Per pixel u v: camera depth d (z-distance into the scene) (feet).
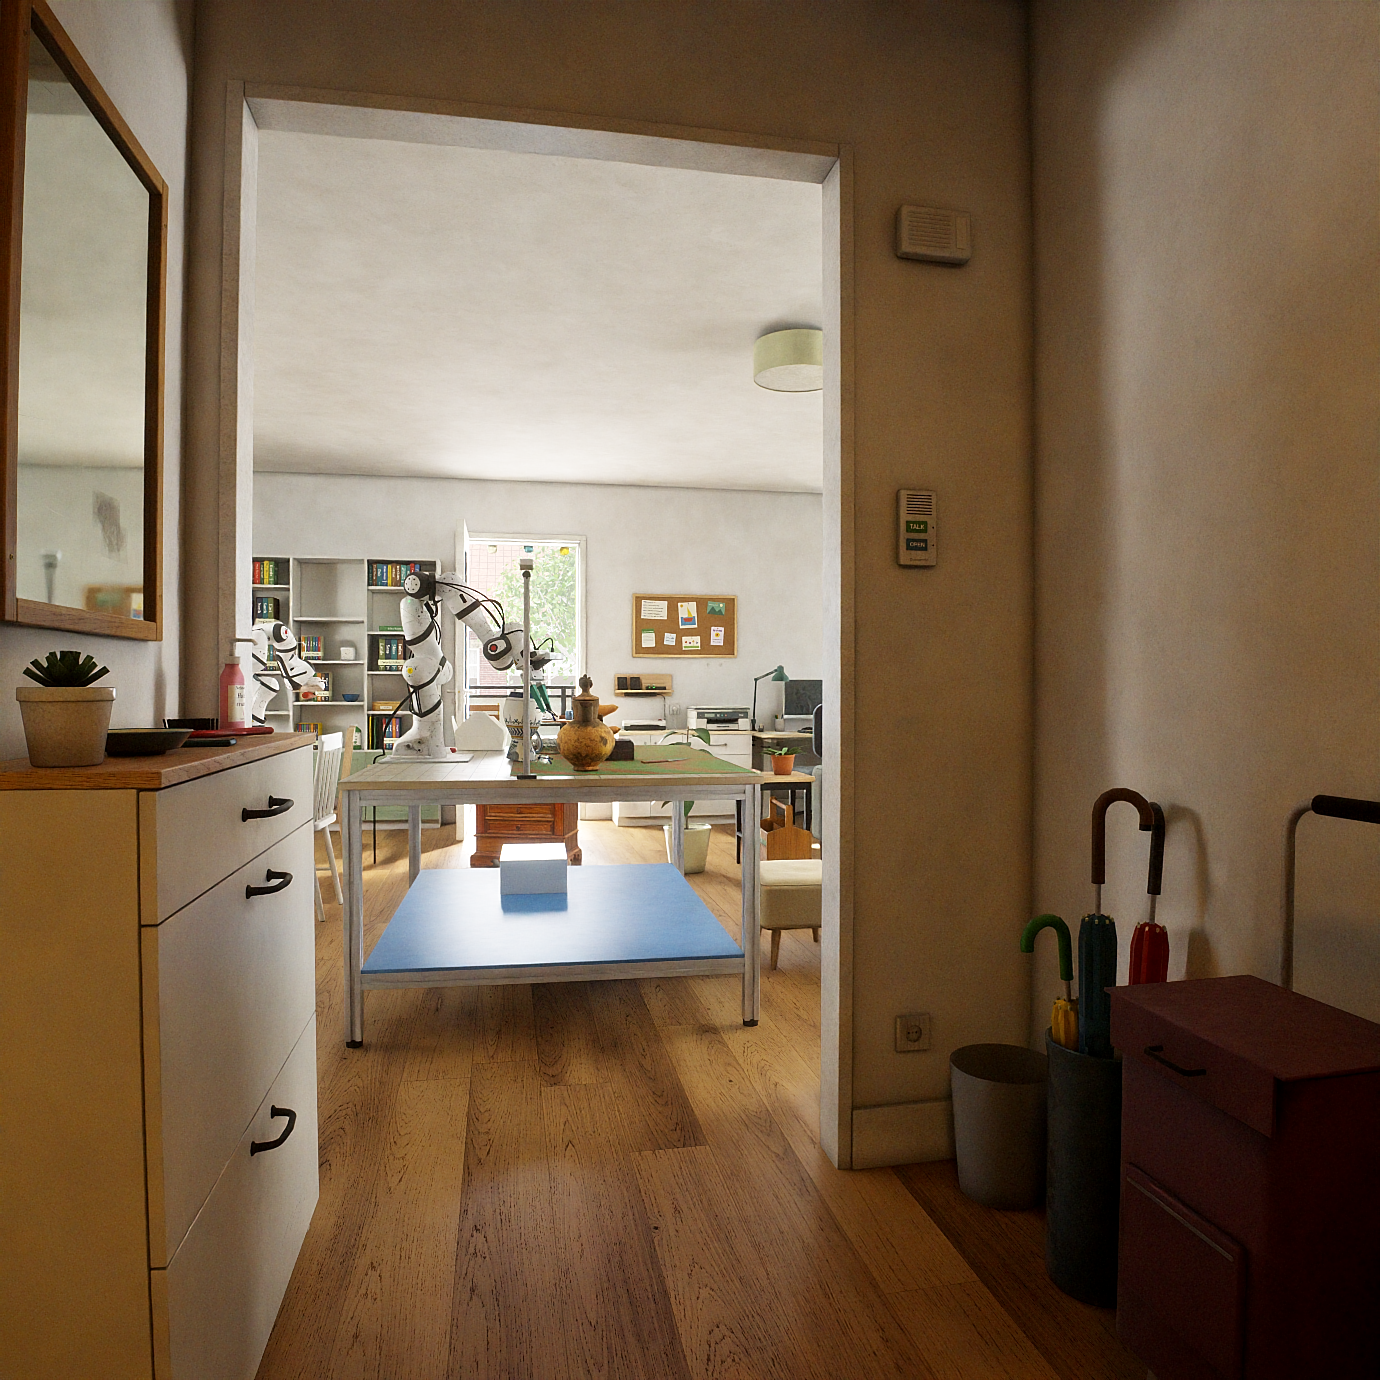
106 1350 3.338
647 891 13.110
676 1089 8.472
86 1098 3.324
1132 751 6.162
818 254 11.904
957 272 7.188
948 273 7.174
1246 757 5.188
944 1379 4.828
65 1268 3.311
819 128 6.968
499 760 12.057
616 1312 5.385
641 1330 5.230
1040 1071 6.881
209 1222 3.894
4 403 3.721
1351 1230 3.421
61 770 3.332
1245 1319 3.550
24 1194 3.284
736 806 19.336
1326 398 4.644
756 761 26.570
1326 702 4.663
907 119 7.102
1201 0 5.424
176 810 3.583
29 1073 3.287
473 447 21.679
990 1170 6.456
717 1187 6.784
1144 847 6.039
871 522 7.067
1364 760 4.445
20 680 4.014
